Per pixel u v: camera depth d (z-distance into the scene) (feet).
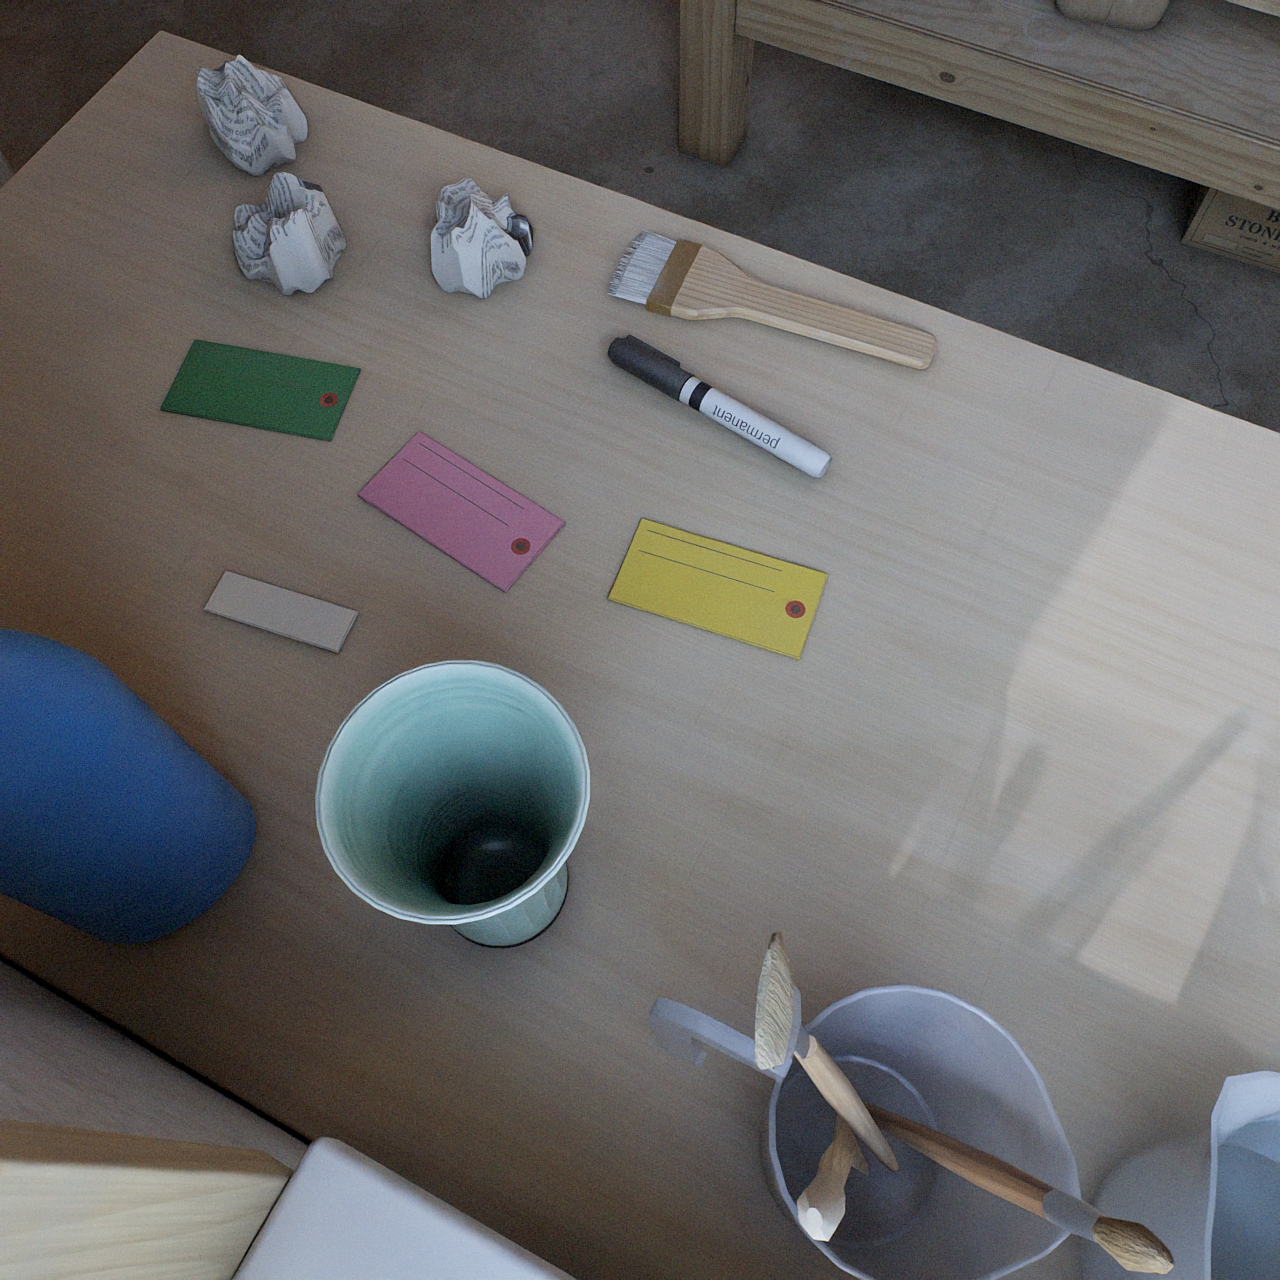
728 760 1.788
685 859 1.722
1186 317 5.891
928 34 5.183
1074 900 1.685
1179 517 1.961
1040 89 5.151
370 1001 1.641
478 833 1.707
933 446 2.032
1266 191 5.050
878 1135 1.390
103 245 2.273
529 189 2.316
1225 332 5.846
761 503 1.987
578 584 1.925
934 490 1.993
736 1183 1.532
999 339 2.132
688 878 1.709
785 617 1.885
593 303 2.185
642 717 1.821
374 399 2.098
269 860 1.732
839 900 1.691
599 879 1.711
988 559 1.932
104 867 1.414
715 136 6.240
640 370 2.068
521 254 2.179
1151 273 6.021
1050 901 1.685
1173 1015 1.613
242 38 6.942
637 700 1.834
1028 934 1.665
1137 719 1.805
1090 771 1.769
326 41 6.915
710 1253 1.496
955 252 6.105
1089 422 2.048
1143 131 5.088
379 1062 1.605
